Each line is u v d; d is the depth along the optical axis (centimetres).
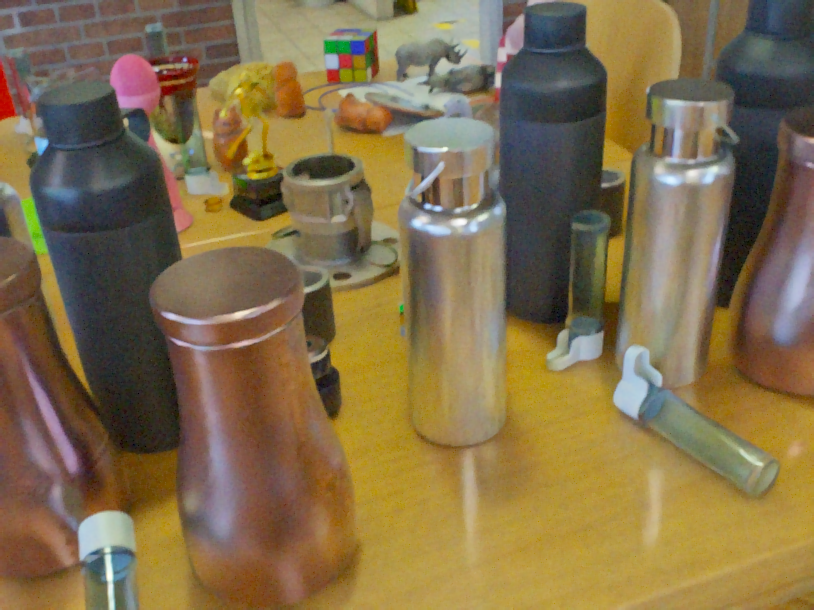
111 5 280.8
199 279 46.4
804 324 63.4
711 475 59.9
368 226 86.6
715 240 62.5
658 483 59.6
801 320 63.4
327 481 50.5
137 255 57.3
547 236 72.8
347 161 88.3
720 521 56.3
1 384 49.6
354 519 54.6
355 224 86.3
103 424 56.7
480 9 333.6
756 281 65.6
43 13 275.3
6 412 50.3
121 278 57.4
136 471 63.8
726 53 69.6
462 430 63.1
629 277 66.1
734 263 75.3
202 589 53.9
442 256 55.8
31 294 49.7
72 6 277.1
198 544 50.6
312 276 76.9
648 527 56.2
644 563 53.7
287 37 477.1
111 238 55.9
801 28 66.4
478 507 58.7
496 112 111.9
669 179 59.9
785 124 61.0
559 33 65.9
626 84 127.5
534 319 77.5
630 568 53.4
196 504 49.4
